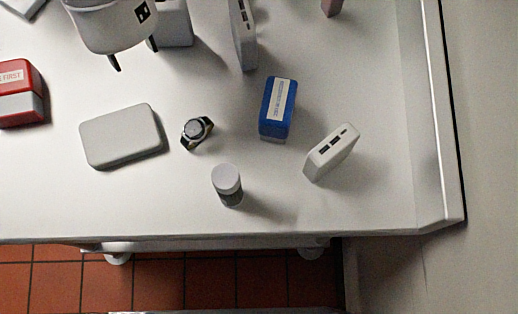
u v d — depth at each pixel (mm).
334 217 644
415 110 635
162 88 688
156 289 1497
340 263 1442
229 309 1343
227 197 570
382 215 644
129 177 658
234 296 1491
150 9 467
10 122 658
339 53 699
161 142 654
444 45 614
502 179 476
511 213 461
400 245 829
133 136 647
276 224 642
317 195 651
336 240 1505
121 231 641
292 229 640
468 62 546
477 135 528
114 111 680
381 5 716
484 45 507
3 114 641
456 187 551
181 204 649
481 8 511
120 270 1511
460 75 568
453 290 605
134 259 1518
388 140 668
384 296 946
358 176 657
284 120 595
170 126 674
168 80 690
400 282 835
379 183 654
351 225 641
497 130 484
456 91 581
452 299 609
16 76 651
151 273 1508
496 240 491
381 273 965
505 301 476
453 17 584
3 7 719
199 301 1488
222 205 648
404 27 673
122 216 646
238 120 676
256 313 1339
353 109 679
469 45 542
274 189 653
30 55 700
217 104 682
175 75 692
